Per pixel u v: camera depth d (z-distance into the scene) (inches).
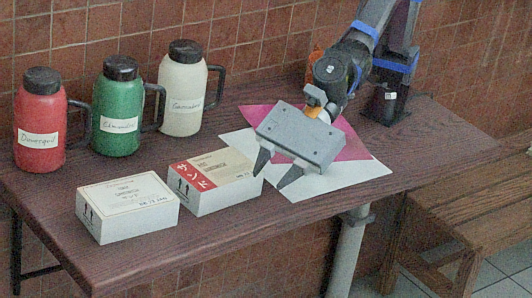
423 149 83.81
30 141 71.12
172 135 79.57
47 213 69.03
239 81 89.04
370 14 72.03
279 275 108.33
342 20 93.47
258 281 106.47
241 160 74.25
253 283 106.09
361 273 118.67
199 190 70.16
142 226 68.12
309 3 89.53
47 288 87.33
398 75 84.21
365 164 80.39
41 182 72.01
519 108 121.84
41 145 71.32
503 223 104.03
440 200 106.01
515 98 120.06
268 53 89.53
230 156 74.50
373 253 118.06
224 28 84.62
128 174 74.43
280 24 88.59
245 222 71.43
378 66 84.63
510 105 120.17
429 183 108.93
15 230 81.30
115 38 77.96
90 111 72.02
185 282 98.84
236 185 72.13
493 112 118.59
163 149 78.03
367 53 70.07
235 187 72.16
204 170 72.40
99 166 74.78
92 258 65.63
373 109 86.74
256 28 86.99
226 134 81.24
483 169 112.70
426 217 121.41
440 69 107.37
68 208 69.85
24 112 70.07
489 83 114.80
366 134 84.57
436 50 105.15
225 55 86.32
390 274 114.92
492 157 86.37
